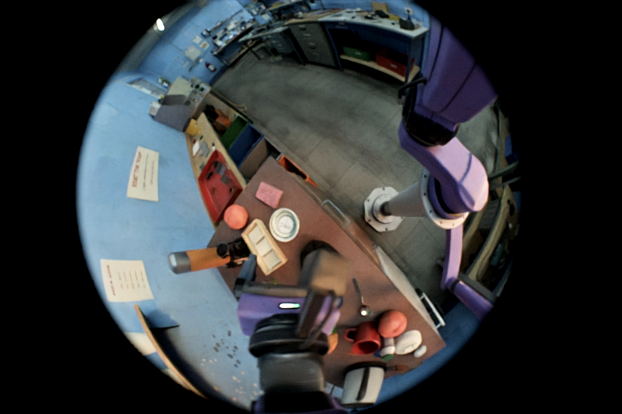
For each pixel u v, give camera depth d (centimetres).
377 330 23.5
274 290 12.7
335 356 28.3
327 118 140.9
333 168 131.9
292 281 39.9
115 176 27.9
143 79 98.9
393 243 101.3
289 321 8.3
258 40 249.8
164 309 21.1
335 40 100.3
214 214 76.8
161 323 15.8
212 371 12.5
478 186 9.9
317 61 146.6
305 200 41.9
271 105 178.1
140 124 60.7
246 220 47.1
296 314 9.5
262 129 176.4
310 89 155.9
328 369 26.9
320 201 58.9
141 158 51.0
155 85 140.0
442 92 5.0
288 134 157.8
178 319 22.5
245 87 219.8
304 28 88.2
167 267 34.7
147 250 30.9
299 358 5.3
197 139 110.9
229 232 53.1
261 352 6.3
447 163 13.6
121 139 36.5
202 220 70.5
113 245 16.2
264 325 8.1
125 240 23.0
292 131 156.2
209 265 39.5
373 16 38.2
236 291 12.6
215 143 92.8
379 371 15.7
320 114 145.0
